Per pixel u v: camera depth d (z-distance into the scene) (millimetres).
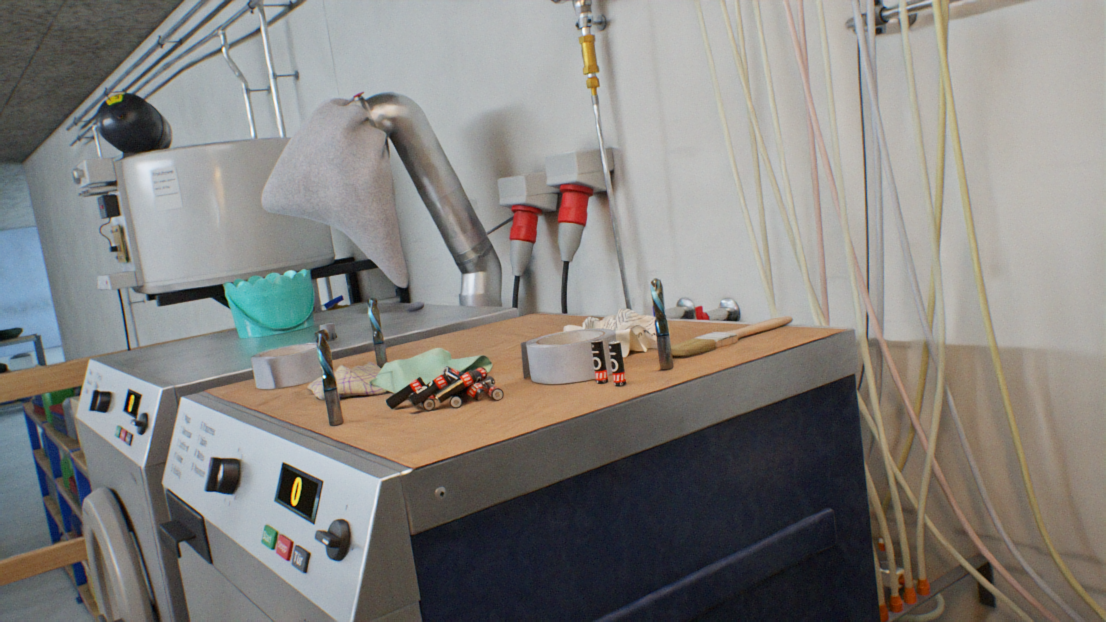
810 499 1142
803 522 1128
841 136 1486
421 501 828
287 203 2061
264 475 1033
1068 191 1217
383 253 2083
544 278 2250
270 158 2511
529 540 901
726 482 1056
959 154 1221
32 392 2531
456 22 2358
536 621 908
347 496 850
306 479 931
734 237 1716
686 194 1798
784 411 1111
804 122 1540
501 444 875
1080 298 1230
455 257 2199
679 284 1862
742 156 1664
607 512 956
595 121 1902
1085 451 1262
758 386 1078
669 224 1853
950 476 1440
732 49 1497
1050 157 1228
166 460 1499
